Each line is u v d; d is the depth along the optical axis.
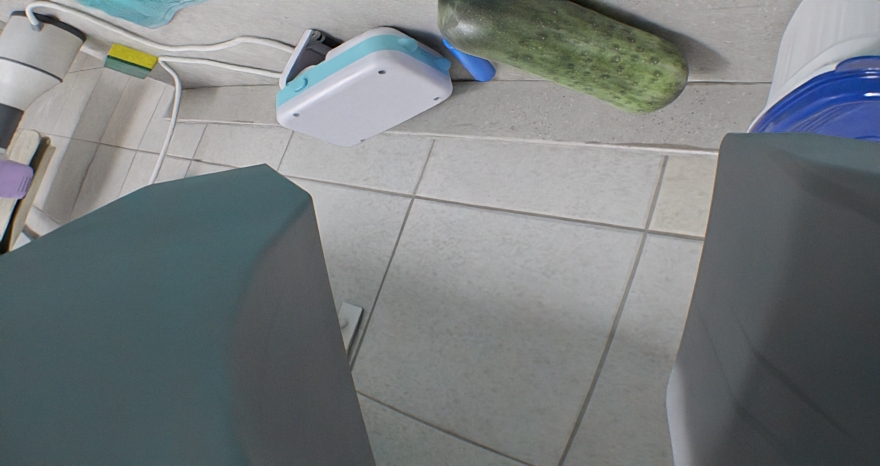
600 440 0.336
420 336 0.453
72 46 0.636
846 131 0.208
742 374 0.062
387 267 0.501
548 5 0.293
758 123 0.231
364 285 0.509
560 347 0.382
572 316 0.386
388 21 0.414
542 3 0.292
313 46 0.475
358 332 0.492
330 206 0.574
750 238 0.064
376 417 0.445
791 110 0.198
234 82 0.738
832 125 0.207
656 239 0.373
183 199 0.053
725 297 0.071
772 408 0.056
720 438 0.066
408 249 0.495
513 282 0.424
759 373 0.059
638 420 0.329
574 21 0.296
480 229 0.460
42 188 1.209
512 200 0.453
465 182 0.487
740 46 0.313
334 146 0.606
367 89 0.418
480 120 0.481
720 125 0.358
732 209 0.071
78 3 0.526
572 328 0.382
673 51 0.312
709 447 0.069
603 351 0.363
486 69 0.436
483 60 0.425
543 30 0.292
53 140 1.285
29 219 1.201
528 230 0.434
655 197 0.385
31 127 1.498
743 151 0.067
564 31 0.294
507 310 0.418
